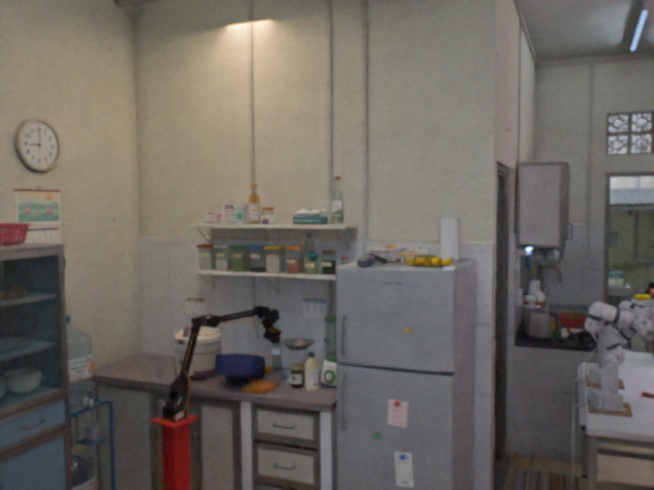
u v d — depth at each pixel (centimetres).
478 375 340.6
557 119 615.8
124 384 364.9
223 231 399.1
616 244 817.0
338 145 364.9
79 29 371.7
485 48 329.3
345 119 362.2
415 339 283.5
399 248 333.9
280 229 383.2
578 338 443.3
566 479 414.0
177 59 404.2
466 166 337.0
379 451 293.8
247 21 382.7
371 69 354.2
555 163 436.1
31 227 341.7
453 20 334.7
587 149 607.0
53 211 355.7
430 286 279.5
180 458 321.4
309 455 323.0
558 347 441.3
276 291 382.7
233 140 392.0
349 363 303.6
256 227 362.5
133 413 367.6
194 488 353.0
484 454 342.1
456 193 340.1
